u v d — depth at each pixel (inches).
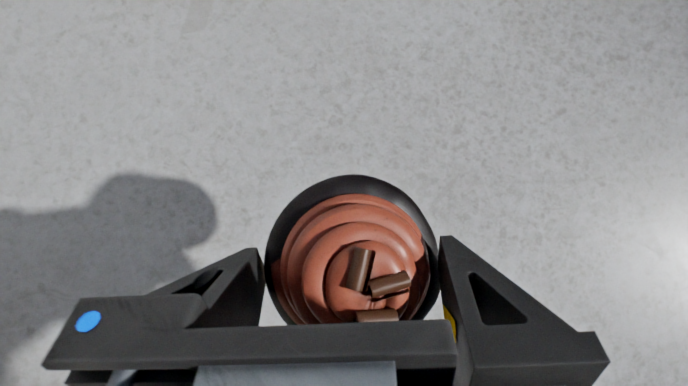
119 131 11.46
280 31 11.65
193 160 11.35
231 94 11.51
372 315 4.26
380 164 11.27
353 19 11.66
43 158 11.42
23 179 11.37
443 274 4.94
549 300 10.87
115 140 11.43
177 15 11.74
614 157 11.19
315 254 4.52
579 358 3.54
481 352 3.70
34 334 10.98
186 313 3.31
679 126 11.25
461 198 11.15
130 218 11.23
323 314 4.51
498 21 11.59
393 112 11.39
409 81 11.47
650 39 11.49
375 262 4.41
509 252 11.00
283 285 5.02
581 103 11.35
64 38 11.73
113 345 3.15
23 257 11.17
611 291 10.87
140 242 11.17
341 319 4.46
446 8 11.65
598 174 11.16
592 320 10.81
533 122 11.31
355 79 11.50
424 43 11.56
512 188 11.16
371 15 11.66
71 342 3.22
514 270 10.96
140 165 11.36
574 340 3.67
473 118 11.35
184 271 11.08
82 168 11.38
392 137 11.33
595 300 10.85
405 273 4.40
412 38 11.58
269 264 5.25
